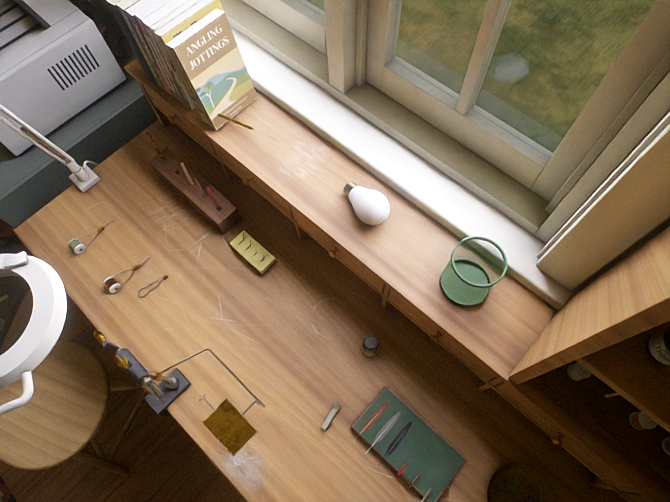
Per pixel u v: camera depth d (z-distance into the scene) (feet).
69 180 4.111
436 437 2.680
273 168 2.838
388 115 2.776
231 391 2.884
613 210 1.783
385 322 3.034
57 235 3.393
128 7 2.573
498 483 2.607
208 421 2.232
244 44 3.183
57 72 3.657
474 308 2.425
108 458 4.604
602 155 1.822
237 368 2.943
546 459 2.661
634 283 1.479
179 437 5.116
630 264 1.718
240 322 3.068
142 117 4.288
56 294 1.800
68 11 3.664
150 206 3.468
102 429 5.178
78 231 3.401
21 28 3.784
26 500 4.900
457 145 2.667
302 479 2.664
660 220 1.659
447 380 2.866
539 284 2.385
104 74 3.979
